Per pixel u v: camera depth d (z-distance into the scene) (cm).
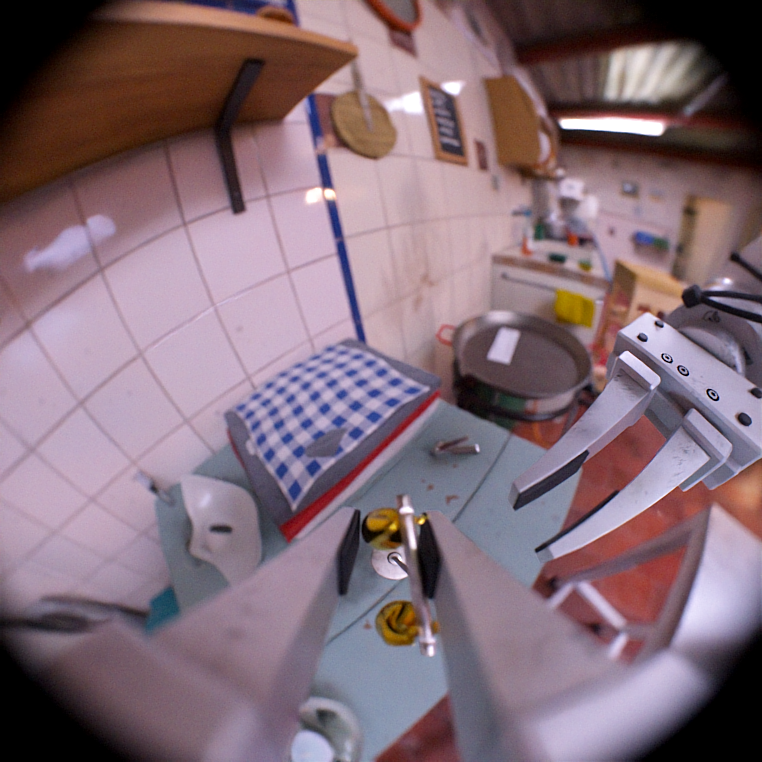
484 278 103.1
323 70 14.0
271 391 41.8
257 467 29.2
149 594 29.7
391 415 33.3
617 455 89.3
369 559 24.3
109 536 23.0
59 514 14.4
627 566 25.4
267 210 33.7
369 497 31.4
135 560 27.7
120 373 24.3
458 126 53.8
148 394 29.0
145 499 30.5
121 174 13.3
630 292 77.0
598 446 6.9
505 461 31.6
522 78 72.9
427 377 38.0
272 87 14.9
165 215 21.8
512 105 53.8
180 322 30.5
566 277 80.5
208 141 20.1
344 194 42.4
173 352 31.0
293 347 48.6
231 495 29.5
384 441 33.6
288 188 34.2
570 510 79.2
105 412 22.9
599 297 72.1
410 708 8.5
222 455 40.7
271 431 33.9
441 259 74.2
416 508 29.0
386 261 58.1
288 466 28.6
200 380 36.1
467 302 97.3
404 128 43.0
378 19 18.0
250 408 38.9
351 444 30.0
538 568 18.5
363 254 52.4
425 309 77.0
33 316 10.2
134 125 8.9
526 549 20.9
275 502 24.7
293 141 29.6
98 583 18.5
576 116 109.9
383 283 60.1
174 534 26.4
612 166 173.4
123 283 20.9
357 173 41.9
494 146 74.9
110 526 23.5
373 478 33.8
